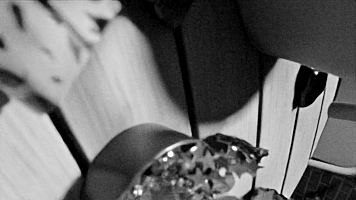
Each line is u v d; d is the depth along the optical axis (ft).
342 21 0.212
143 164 0.306
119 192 0.318
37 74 0.165
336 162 1.701
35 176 0.347
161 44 0.332
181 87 0.389
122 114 0.362
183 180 0.354
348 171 1.593
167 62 0.352
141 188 0.321
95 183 0.361
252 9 0.327
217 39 0.372
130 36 0.305
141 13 0.295
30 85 0.173
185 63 0.377
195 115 0.444
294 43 0.313
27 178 0.343
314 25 0.253
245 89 0.472
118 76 0.328
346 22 0.209
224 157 0.331
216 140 0.508
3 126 0.292
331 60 0.278
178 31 0.344
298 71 0.546
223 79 0.426
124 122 0.372
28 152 0.324
